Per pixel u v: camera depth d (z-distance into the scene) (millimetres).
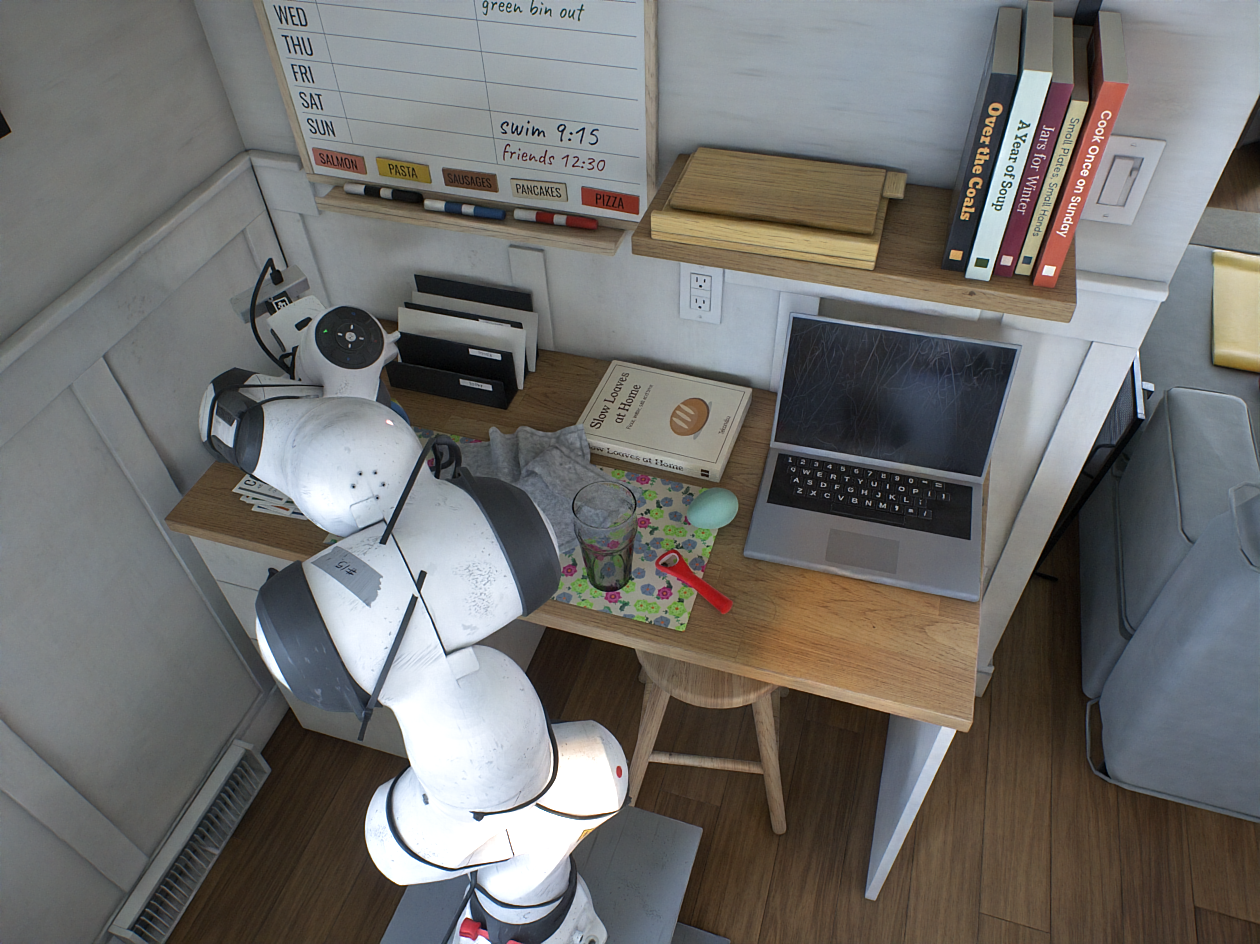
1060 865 1758
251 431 777
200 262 1487
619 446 1449
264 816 1849
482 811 716
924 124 1188
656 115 1274
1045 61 926
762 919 1703
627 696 2022
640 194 1370
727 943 1661
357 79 1374
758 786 1876
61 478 1324
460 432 1519
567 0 1197
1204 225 3273
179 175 1421
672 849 1197
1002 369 1311
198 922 1712
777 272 1140
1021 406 1451
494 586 641
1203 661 1466
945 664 1202
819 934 1680
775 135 1257
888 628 1242
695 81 1237
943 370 1333
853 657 1212
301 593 608
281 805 1864
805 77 1190
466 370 1585
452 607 629
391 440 673
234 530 1380
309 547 1355
